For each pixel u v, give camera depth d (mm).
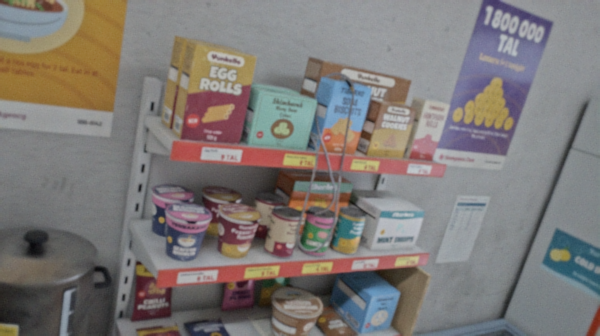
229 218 1065
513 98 1865
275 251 1163
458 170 1850
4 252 945
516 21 1721
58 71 1040
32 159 1076
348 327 1436
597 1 1924
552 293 2183
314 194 1313
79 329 1025
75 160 1124
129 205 1182
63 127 1084
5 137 1034
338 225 1277
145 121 1107
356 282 1479
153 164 1179
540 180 2170
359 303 1462
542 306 2218
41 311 927
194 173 1243
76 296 978
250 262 1114
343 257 1260
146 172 1161
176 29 1136
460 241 2017
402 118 1272
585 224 2078
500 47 1726
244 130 1084
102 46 1067
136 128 1170
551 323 2180
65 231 1106
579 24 1917
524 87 1876
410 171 1314
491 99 1801
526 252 2330
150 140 1109
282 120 1086
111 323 1279
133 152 1186
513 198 2110
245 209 1131
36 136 1064
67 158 1113
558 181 2183
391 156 1301
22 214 1106
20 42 987
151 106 1112
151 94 1103
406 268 1500
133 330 1228
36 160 1081
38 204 1116
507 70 1790
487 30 1663
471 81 1711
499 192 2040
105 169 1166
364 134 1262
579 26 1921
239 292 1407
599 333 2012
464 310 2227
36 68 1017
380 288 1477
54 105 1059
